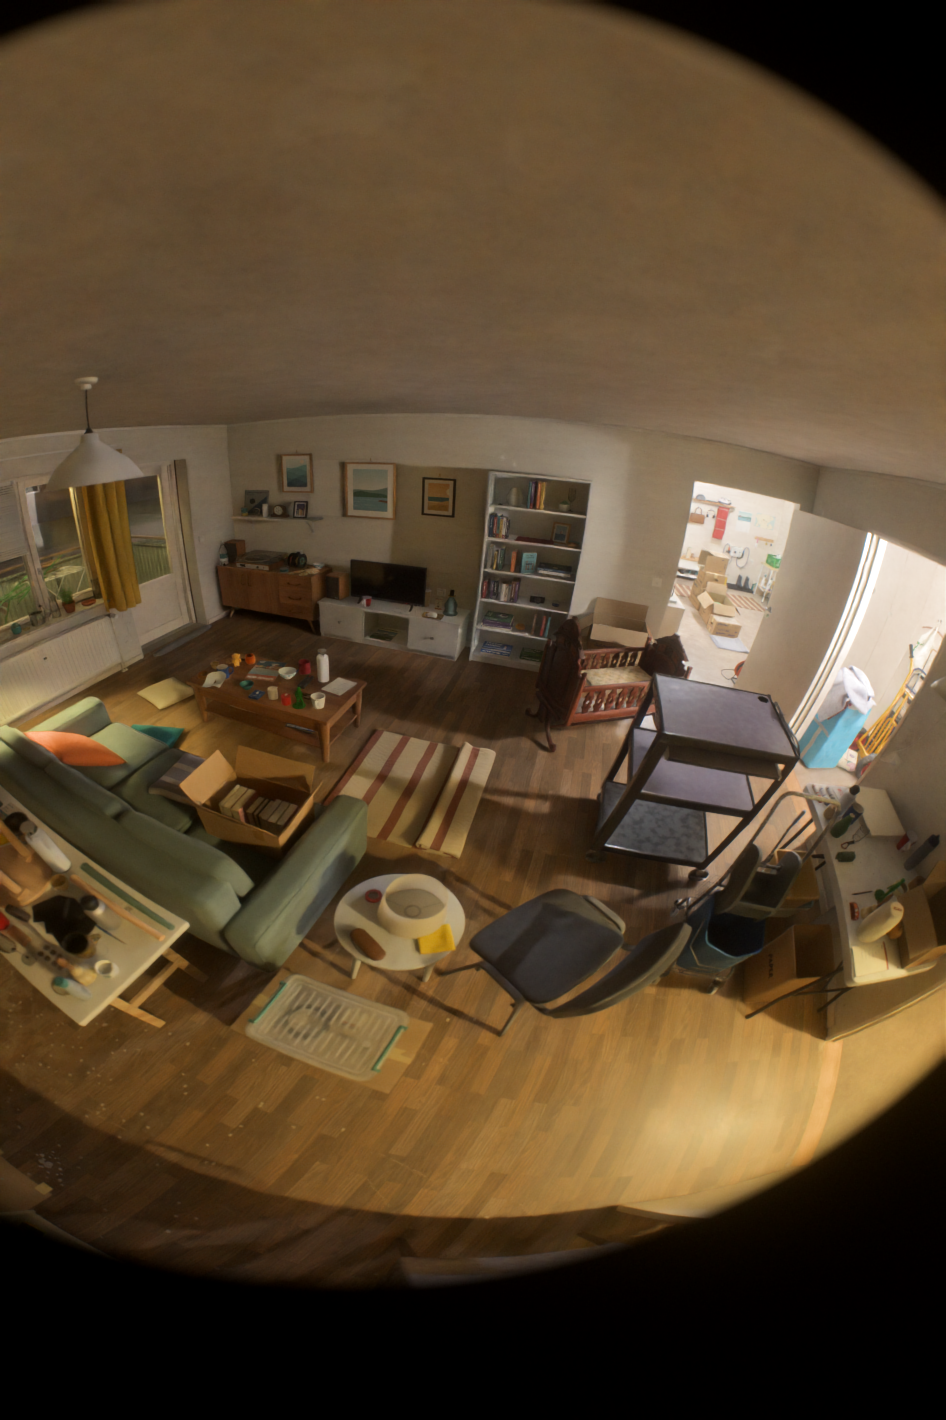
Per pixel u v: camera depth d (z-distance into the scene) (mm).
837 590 1898
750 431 1652
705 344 639
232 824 1603
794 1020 588
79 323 645
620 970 884
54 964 802
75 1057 810
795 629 2390
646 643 3018
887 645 2268
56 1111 496
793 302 293
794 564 2429
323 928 1648
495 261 475
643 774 1549
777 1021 639
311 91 106
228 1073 895
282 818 1630
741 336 516
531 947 1140
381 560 4385
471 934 1581
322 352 1217
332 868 1545
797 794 1042
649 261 356
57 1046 836
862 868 788
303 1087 859
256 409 2993
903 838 752
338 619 4438
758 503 5761
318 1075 919
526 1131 561
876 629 2476
